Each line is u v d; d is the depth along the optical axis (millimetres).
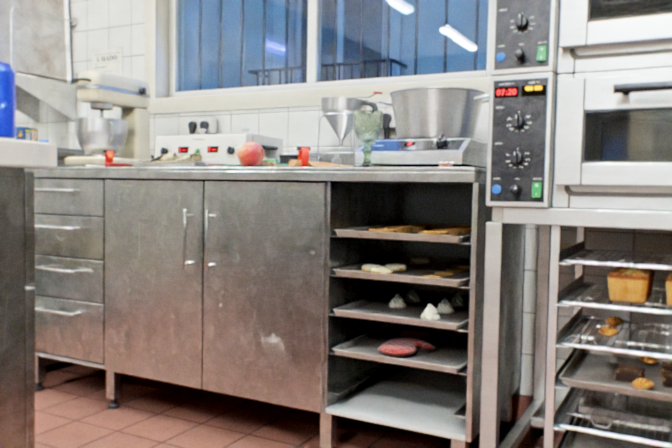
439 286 2440
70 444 2118
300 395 2028
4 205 991
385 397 2122
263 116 2833
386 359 1896
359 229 2105
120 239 2363
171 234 2249
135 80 2833
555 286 1592
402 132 2099
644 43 1482
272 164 2178
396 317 1870
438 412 1988
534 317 2325
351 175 1894
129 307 2355
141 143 2878
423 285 2470
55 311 2478
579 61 1548
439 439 2215
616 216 1499
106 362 2419
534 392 2256
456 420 1922
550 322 1601
